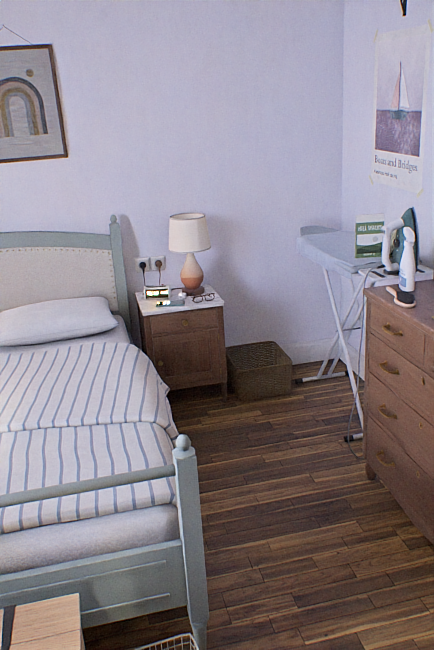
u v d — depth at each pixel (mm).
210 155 3395
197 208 3473
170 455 2020
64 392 2383
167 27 3138
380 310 2370
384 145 3078
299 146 3494
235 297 3700
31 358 2706
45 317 3013
